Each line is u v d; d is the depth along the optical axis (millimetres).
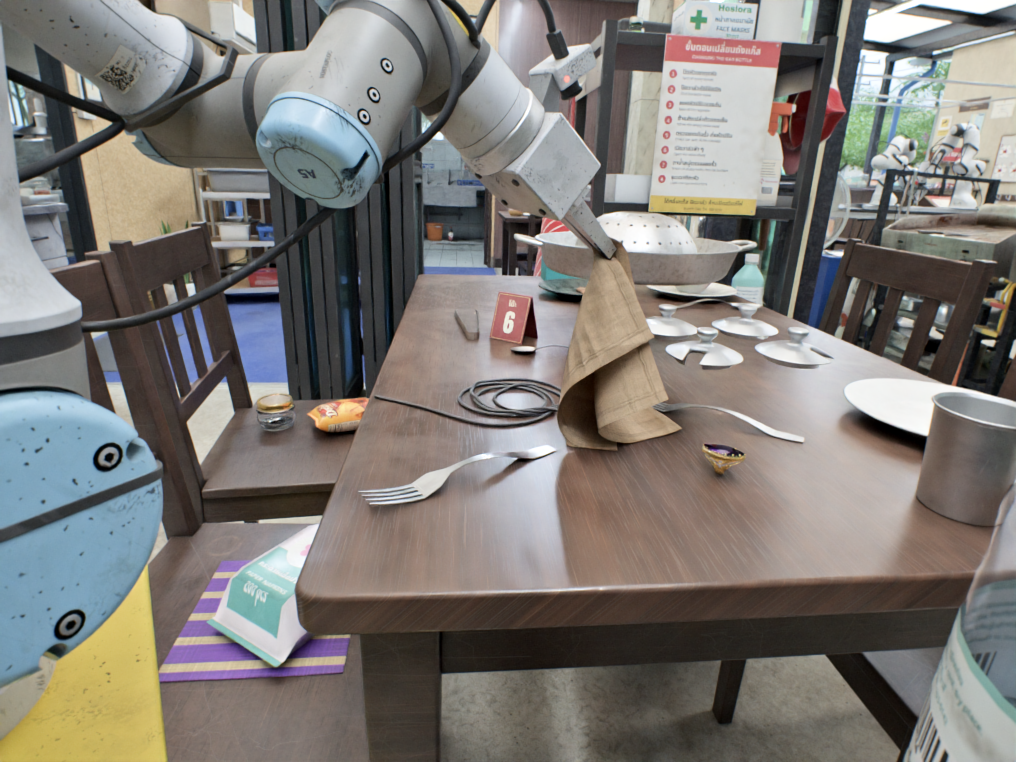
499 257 6657
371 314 2263
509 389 679
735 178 1499
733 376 754
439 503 437
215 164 350
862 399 648
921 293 1153
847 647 452
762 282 1641
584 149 407
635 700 1146
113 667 307
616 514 430
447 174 9495
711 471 500
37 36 262
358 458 502
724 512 438
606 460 514
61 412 167
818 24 2469
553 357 808
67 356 180
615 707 1129
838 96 1573
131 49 284
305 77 286
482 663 424
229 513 1041
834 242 6181
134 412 810
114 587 190
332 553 375
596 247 488
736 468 507
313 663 654
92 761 256
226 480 1039
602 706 1131
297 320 2204
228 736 566
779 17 1433
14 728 270
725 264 784
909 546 402
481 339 886
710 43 1388
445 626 349
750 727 1094
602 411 506
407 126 2052
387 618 344
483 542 392
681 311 1132
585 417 568
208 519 1037
